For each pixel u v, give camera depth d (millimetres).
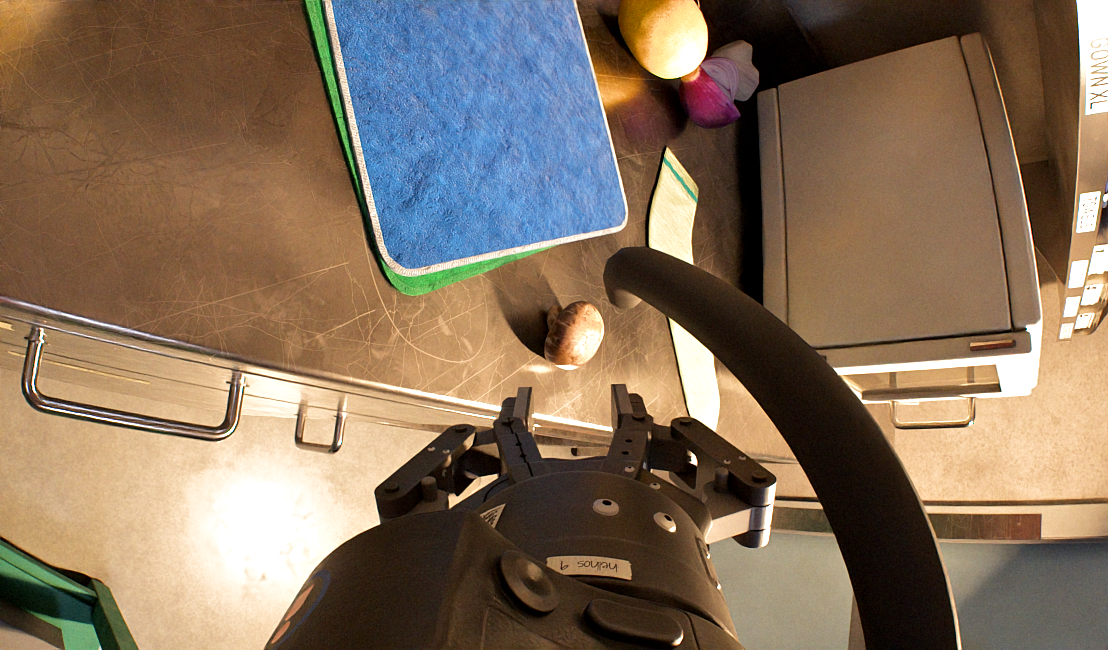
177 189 231
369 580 80
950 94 524
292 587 1092
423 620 70
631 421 235
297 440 634
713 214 599
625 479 149
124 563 859
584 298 431
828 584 1347
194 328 234
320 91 287
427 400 328
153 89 223
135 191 217
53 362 392
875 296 548
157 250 224
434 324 332
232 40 251
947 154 519
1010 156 474
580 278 430
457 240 343
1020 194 464
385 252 306
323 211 286
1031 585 1020
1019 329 452
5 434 735
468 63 360
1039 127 753
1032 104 707
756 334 51
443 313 337
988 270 475
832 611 1320
